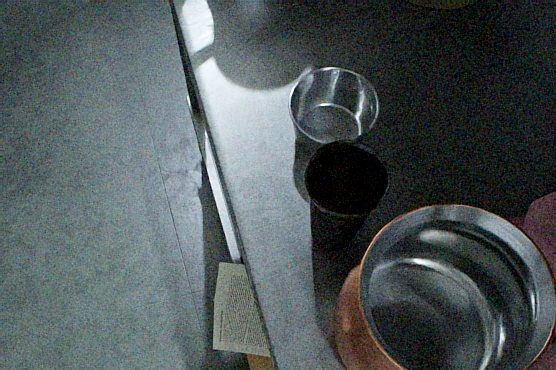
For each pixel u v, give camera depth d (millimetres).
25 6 1594
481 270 425
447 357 429
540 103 489
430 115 487
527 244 349
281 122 487
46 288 1368
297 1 521
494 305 429
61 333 1338
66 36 1565
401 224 355
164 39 1559
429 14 515
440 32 510
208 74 500
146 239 1400
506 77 496
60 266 1383
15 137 1481
